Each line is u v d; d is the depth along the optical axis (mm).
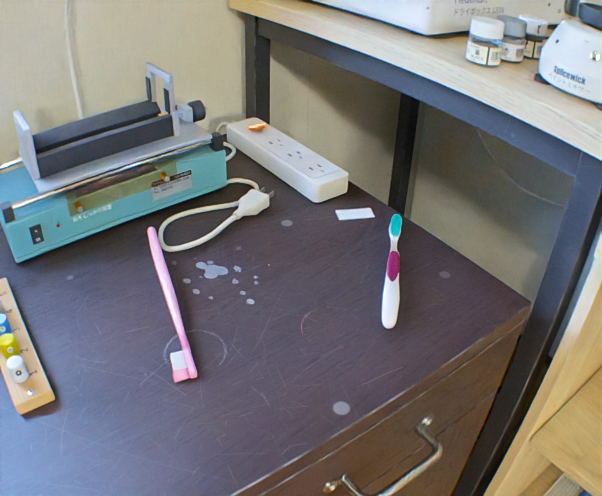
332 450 404
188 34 813
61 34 686
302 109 1036
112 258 549
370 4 614
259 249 569
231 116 947
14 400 383
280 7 705
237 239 581
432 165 1302
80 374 426
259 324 483
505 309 507
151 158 580
